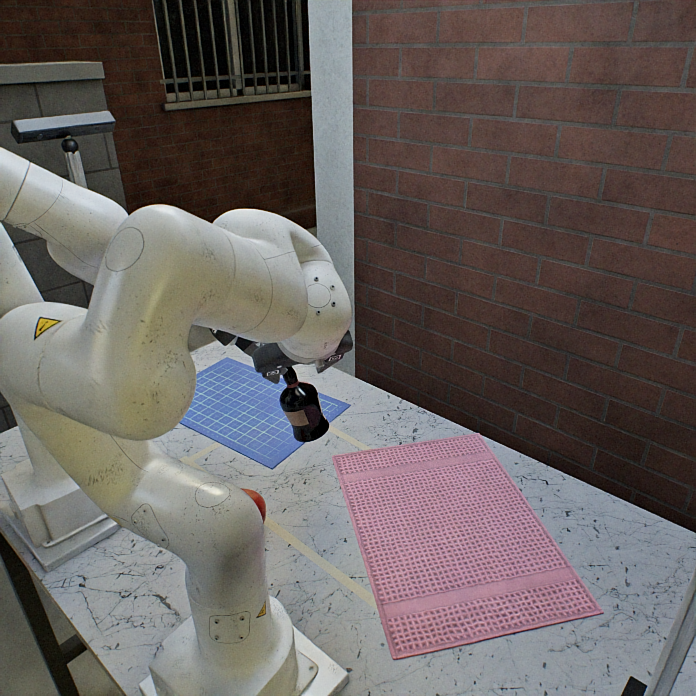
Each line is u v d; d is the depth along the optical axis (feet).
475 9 3.711
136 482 1.781
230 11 13.035
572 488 3.117
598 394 4.072
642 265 3.550
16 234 6.327
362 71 4.510
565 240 3.841
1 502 3.079
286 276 1.599
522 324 4.307
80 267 2.480
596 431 4.189
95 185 6.775
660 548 2.742
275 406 3.840
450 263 4.574
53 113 6.204
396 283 5.063
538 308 4.165
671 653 1.864
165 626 2.412
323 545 2.789
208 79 12.927
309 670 2.166
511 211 4.042
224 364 4.349
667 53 3.070
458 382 4.965
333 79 4.743
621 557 2.699
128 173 12.314
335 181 5.142
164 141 12.665
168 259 1.217
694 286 3.385
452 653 2.289
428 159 4.372
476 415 4.954
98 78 6.335
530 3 3.464
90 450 1.663
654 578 2.591
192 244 1.253
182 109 12.726
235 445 3.475
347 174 5.010
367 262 5.222
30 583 3.958
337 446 3.468
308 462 3.340
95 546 2.801
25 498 2.679
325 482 3.187
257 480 3.209
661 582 2.571
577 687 2.160
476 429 5.012
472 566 2.654
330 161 5.098
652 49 3.112
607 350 3.908
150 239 1.219
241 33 13.584
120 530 2.892
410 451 3.402
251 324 1.547
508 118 3.817
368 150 4.751
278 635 2.040
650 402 3.825
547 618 2.410
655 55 3.112
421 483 3.155
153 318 1.212
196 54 12.954
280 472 3.266
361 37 4.403
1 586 5.783
